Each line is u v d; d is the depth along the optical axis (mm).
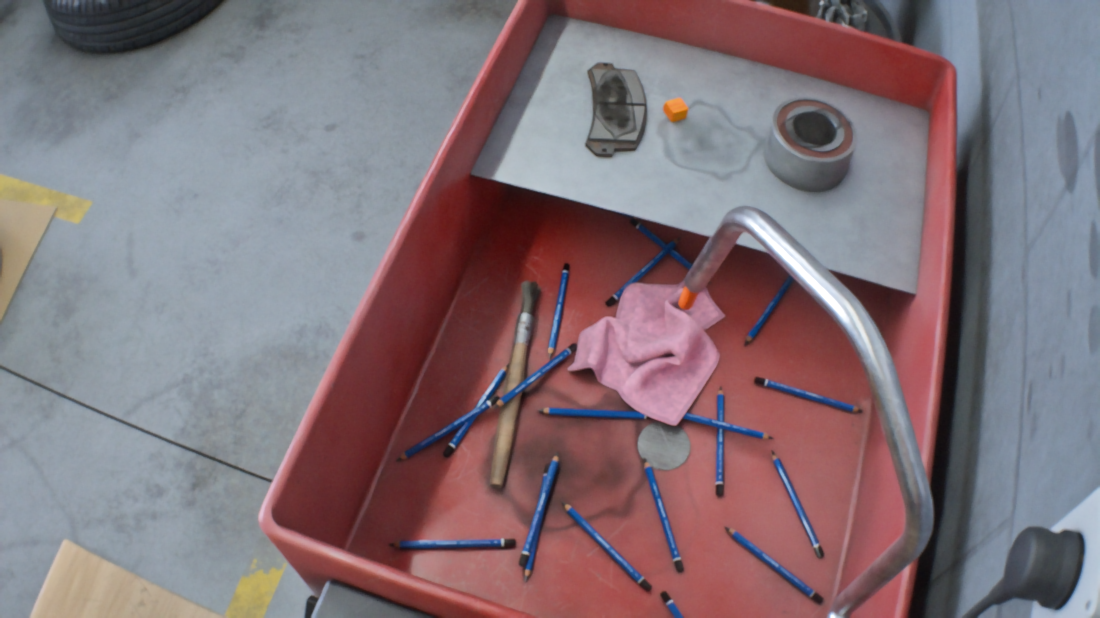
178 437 1739
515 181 984
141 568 1592
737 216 574
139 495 1671
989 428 720
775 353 1014
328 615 717
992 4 1012
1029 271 713
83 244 1997
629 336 1000
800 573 879
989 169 914
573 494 930
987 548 637
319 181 2080
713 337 1026
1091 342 541
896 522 738
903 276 917
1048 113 732
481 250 1092
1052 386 597
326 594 727
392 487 935
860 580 567
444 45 2320
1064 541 378
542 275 1072
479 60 2287
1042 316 655
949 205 863
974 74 1063
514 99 1050
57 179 2109
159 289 1927
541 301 1053
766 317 1032
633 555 894
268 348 1847
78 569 691
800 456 948
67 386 1798
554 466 931
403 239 846
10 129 2216
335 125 2174
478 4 2408
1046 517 540
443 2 2415
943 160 914
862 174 990
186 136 2169
